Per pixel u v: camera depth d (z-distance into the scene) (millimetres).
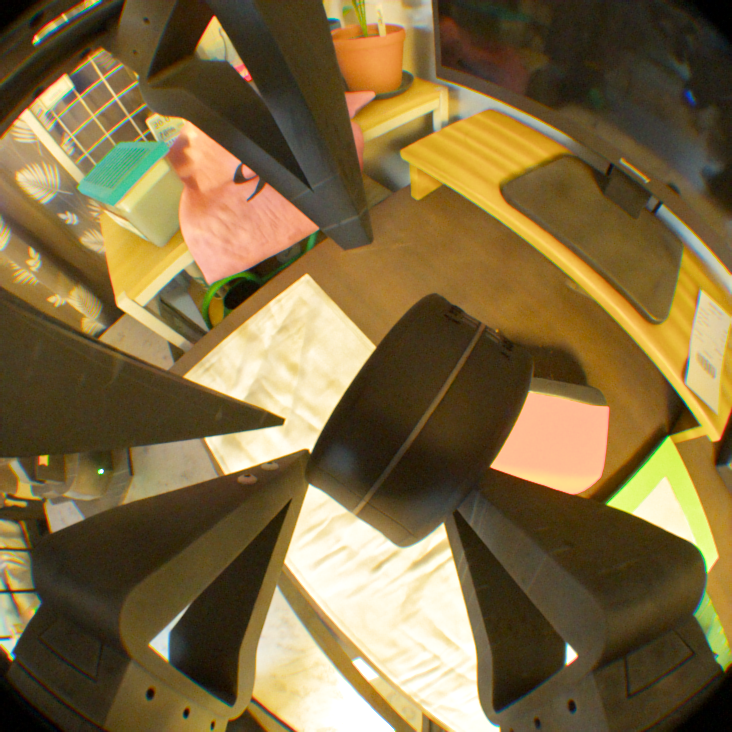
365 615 260
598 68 144
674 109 114
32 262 436
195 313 1049
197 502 51
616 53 118
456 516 74
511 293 355
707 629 137
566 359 318
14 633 291
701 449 244
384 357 69
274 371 365
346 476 72
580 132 214
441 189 427
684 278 237
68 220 474
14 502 823
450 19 203
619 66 126
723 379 194
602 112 177
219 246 356
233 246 366
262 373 367
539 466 254
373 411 67
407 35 376
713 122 89
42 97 206
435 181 413
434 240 396
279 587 338
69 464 349
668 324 227
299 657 296
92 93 302
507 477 64
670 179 164
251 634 51
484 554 64
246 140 61
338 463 71
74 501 405
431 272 380
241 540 52
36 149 300
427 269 382
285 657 298
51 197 403
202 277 629
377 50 304
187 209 319
